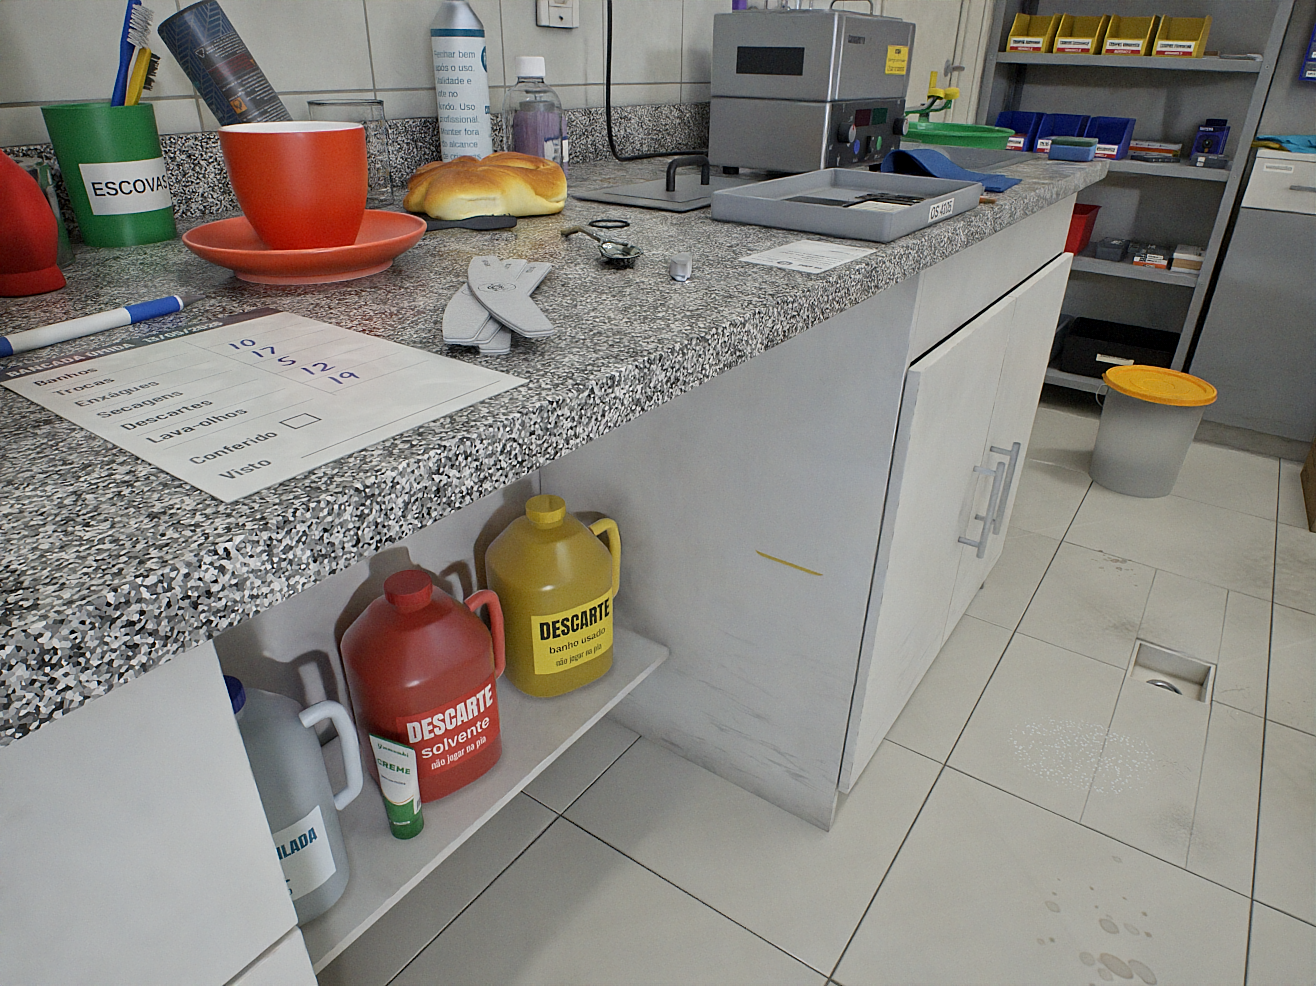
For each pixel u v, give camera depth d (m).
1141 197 2.756
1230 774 1.368
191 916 0.309
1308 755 1.407
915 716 1.485
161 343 0.424
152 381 0.375
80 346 0.422
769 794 1.300
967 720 1.481
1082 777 1.361
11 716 0.216
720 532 1.152
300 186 0.521
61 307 0.486
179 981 0.312
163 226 0.655
